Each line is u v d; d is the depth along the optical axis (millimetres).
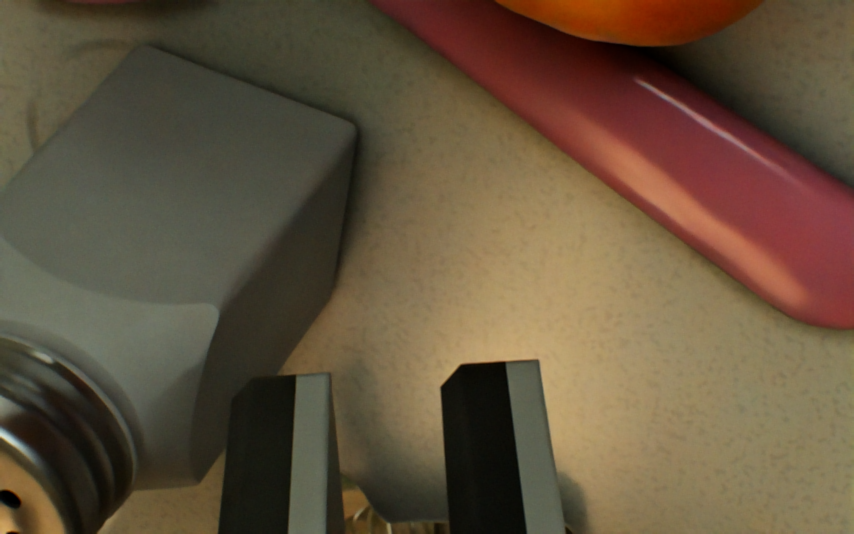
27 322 358
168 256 368
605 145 370
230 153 389
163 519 494
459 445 191
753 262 373
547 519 178
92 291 359
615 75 362
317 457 189
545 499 181
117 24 411
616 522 439
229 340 372
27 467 341
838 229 363
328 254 413
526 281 410
